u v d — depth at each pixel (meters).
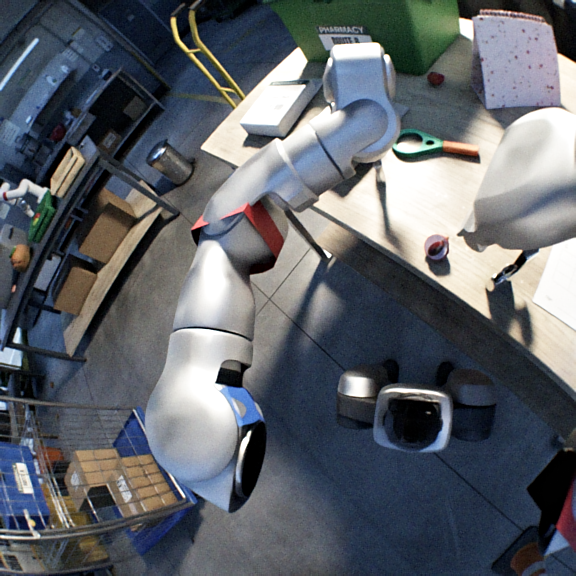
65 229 3.366
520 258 0.263
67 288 2.063
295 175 0.207
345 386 0.526
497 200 0.117
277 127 0.540
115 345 2.103
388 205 0.408
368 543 0.891
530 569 0.351
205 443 0.151
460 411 0.395
